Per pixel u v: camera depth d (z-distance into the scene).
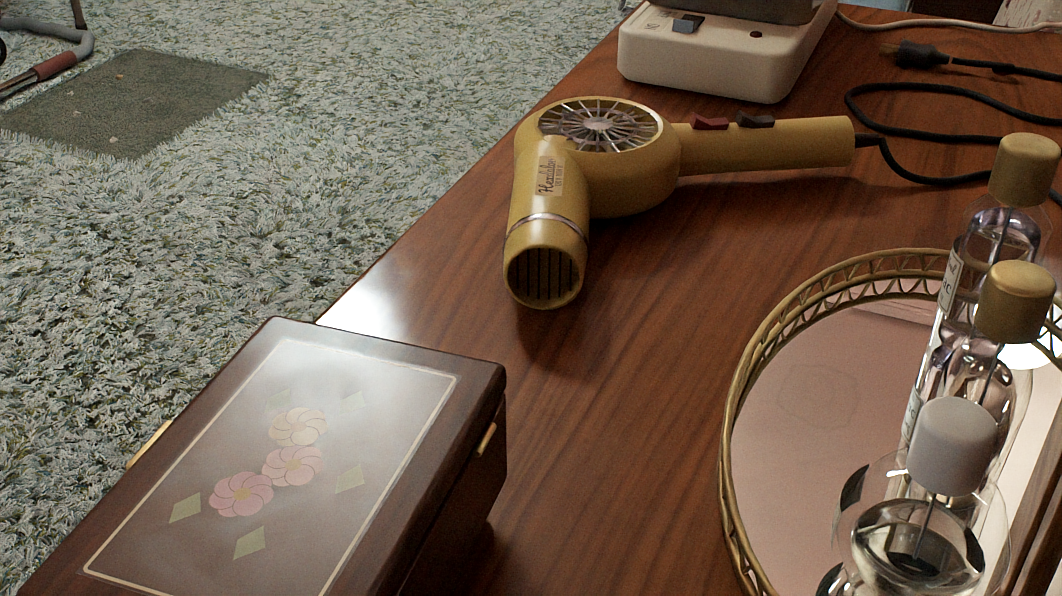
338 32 2.971
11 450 1.574
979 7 2.884
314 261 1.990
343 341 0.436
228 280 1.933
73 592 0.328
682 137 0.688
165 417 1.636
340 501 0.361
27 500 1.476
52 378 1.701
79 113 2.497
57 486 1.506
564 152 0.650
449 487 0.380
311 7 3.163
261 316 1.845
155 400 1.665
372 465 0.375
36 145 2.390
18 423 1.615
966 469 0.364
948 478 0.367
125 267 1.971
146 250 2.024
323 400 0.405
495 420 0.422
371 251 2.020
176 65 2.763
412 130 2.454
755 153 0.695
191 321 1.835
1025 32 0.935
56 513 1.456
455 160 2.330
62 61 2.713
